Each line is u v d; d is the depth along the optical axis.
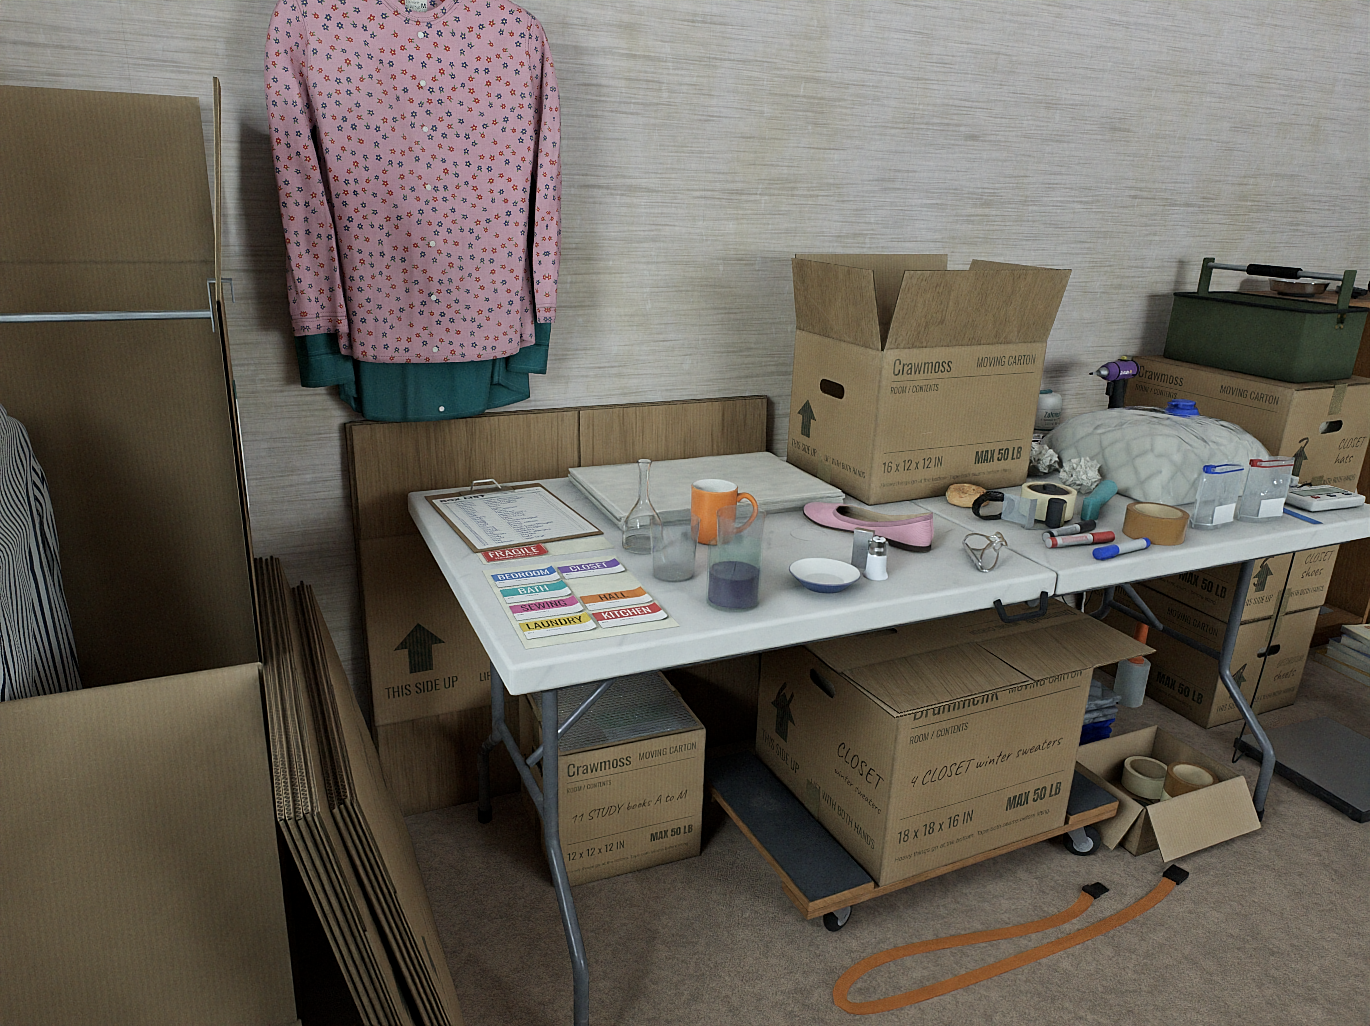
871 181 2.180
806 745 1.920
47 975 1.239
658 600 1.405
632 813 1.889
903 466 1.866
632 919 1.813
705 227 2.047
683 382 2.137
